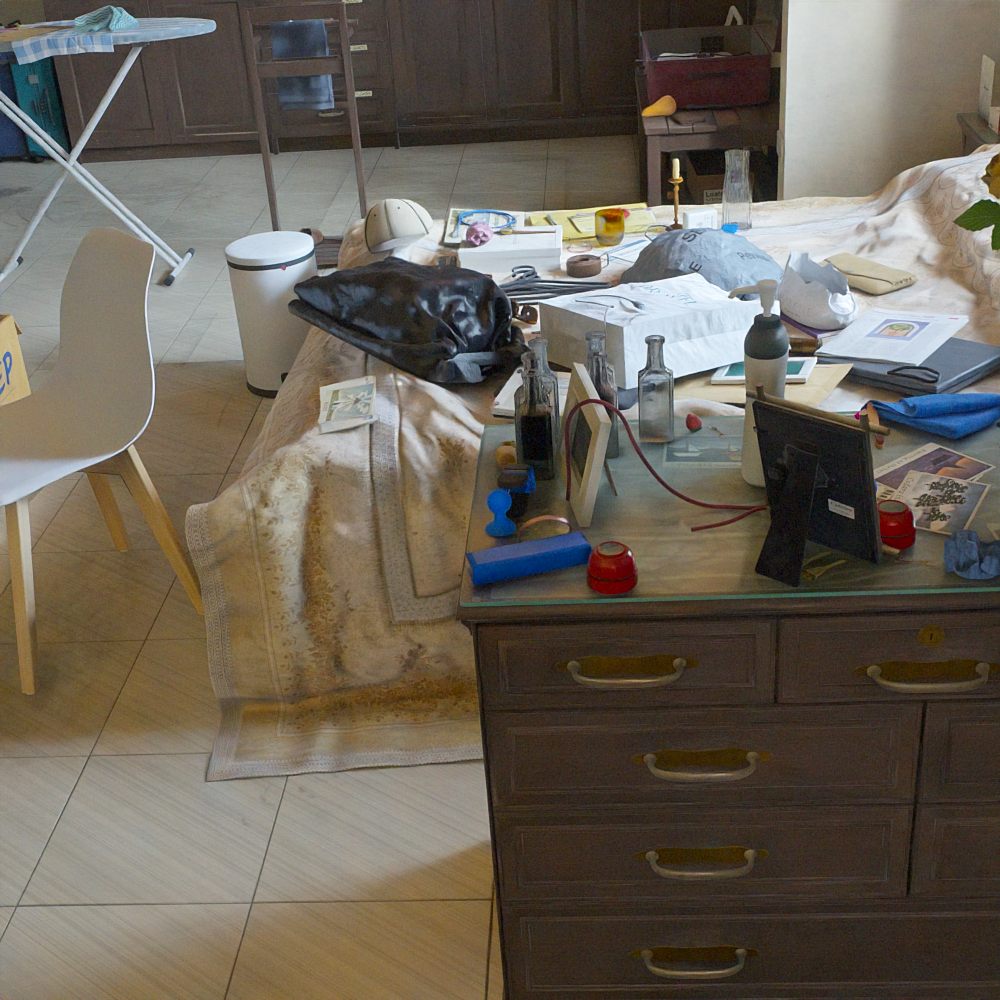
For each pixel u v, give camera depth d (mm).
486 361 2907
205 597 2699
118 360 3095
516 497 1845
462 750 2663
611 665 1714
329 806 2555
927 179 3698
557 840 1849
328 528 2677
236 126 6841
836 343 2931
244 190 6365
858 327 3006
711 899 1881
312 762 2659
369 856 2431
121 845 2498
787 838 1828
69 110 6844
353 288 3039
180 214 6084
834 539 1700
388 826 2496
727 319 2870
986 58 4305
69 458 2954
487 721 1761
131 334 2997
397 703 2811
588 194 5945
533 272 3521
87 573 3368
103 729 2808
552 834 1844
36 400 3171
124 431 3052
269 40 6643
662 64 4946
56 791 2644
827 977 1940
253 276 4079
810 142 4609
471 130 6830
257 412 4148
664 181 5402
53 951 2281
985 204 1815
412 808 2535
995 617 1657
